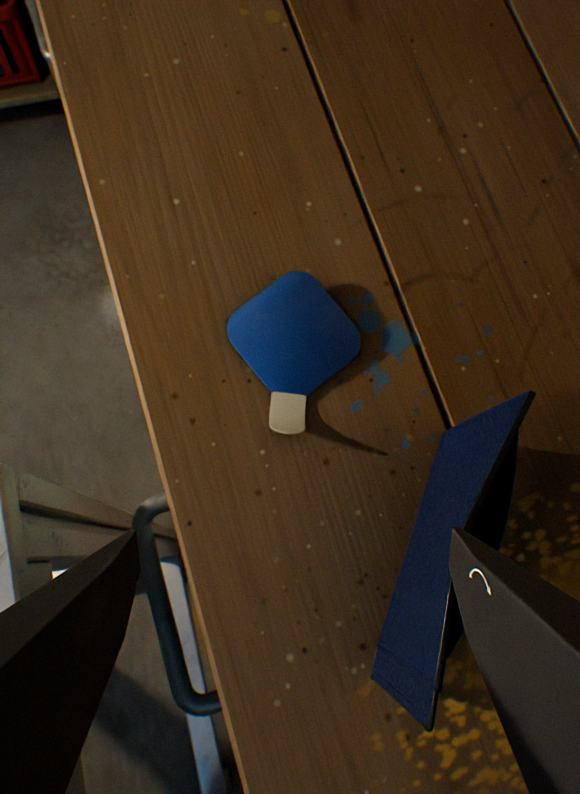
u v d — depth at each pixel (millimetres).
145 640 1008
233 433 251
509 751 229
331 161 294
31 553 235
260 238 277
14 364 1109
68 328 1140
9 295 1144
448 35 325
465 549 112
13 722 78
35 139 1242
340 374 264
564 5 341
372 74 311
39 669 83
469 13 331
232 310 266
